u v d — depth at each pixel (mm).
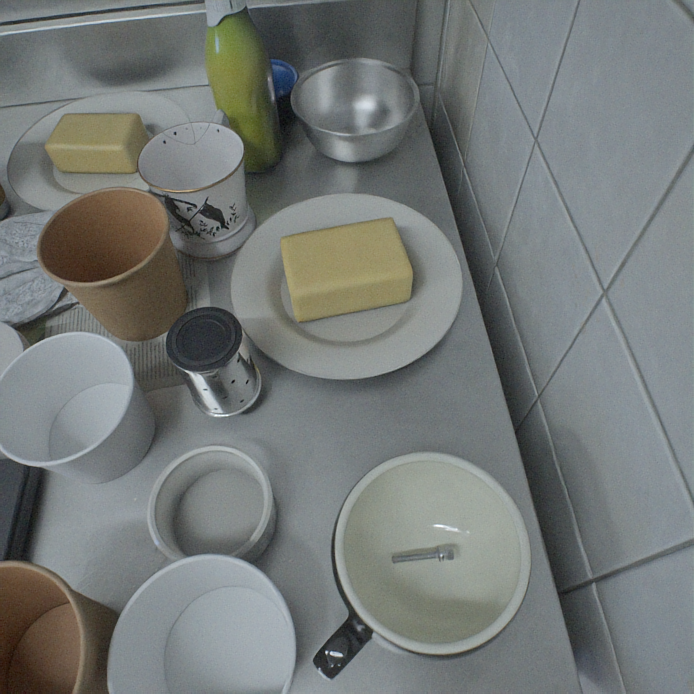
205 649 322
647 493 300
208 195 432
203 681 313
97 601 345
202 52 611
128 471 391
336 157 538
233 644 323
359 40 618
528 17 394
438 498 355
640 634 317
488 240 557
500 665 320
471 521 347
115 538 366
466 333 448
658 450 286
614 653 356
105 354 387
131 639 285
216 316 354
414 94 533
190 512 369
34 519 374
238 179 448
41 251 385
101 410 409
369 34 613
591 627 387
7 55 586
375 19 599
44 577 282
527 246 448
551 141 382
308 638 331
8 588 292
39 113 630
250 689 310
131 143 540
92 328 459
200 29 588
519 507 371
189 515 368
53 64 602
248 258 473
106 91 639
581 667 410
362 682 318
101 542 365
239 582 333
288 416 412
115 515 375
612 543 346
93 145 528
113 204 427
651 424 291
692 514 261
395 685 316
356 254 431
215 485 379
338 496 379
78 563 358
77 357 391
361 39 617
